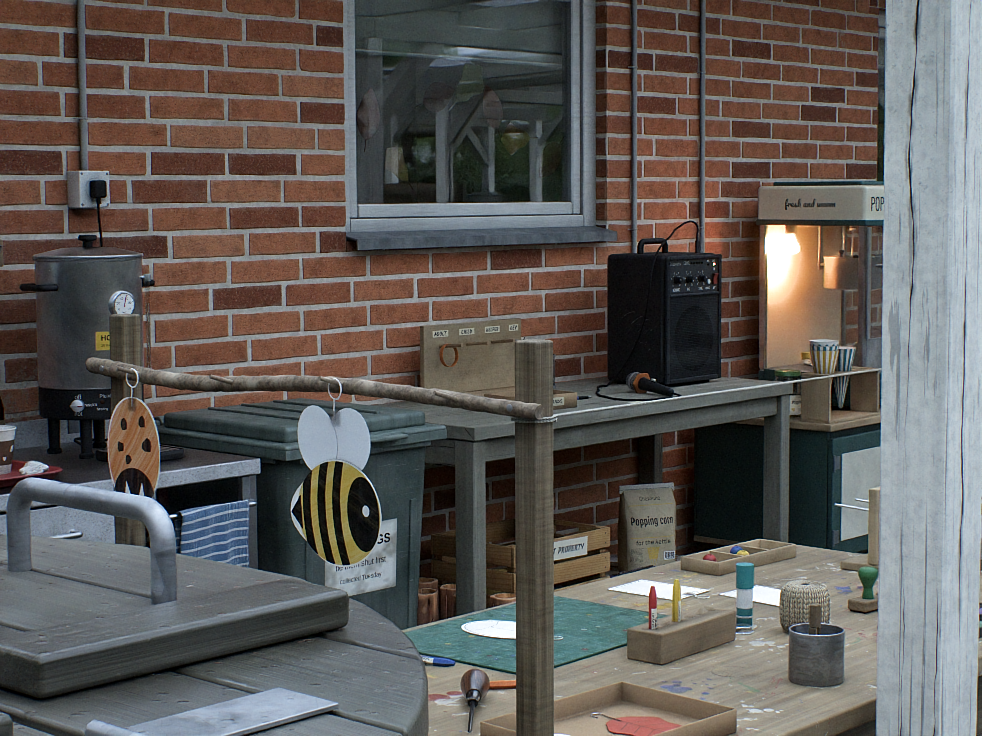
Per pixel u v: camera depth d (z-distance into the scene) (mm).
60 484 766
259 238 4673
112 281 3967
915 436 2282
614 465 5798
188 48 4472
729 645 2721
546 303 5511
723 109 6118
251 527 3998
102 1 4282
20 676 588
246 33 4605
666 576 3217
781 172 6394
